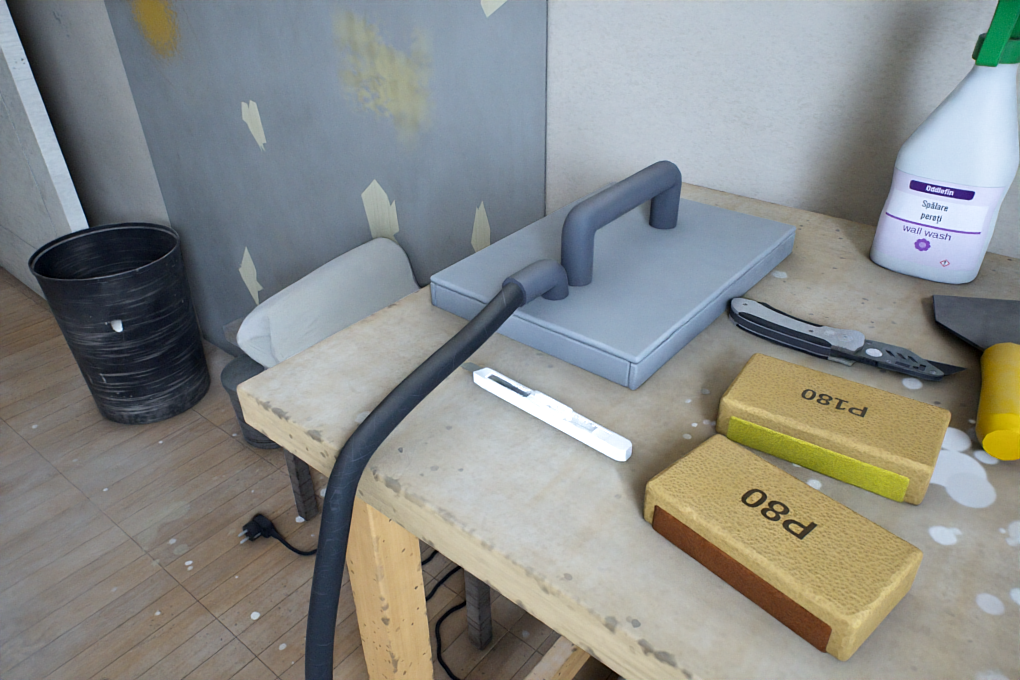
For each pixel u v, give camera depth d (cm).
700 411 49.9
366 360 55.7
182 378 177.9
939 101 71.3
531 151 104.9
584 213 56.8
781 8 76.5
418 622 65.8
